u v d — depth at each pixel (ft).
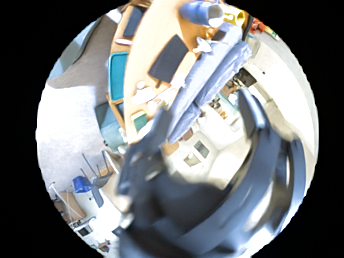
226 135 10.910
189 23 0.260
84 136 1.911
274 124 4.191
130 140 1.428
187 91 1.331
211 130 12.208
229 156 8.557
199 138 12.355
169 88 1.056
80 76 0.660
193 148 10.665
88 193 2.817
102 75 1.230
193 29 0.345
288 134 2.129
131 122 1.070
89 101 1.412
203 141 12.400
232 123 16.679
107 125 1.660
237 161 6.508
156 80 0.795
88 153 2.537
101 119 1.649
